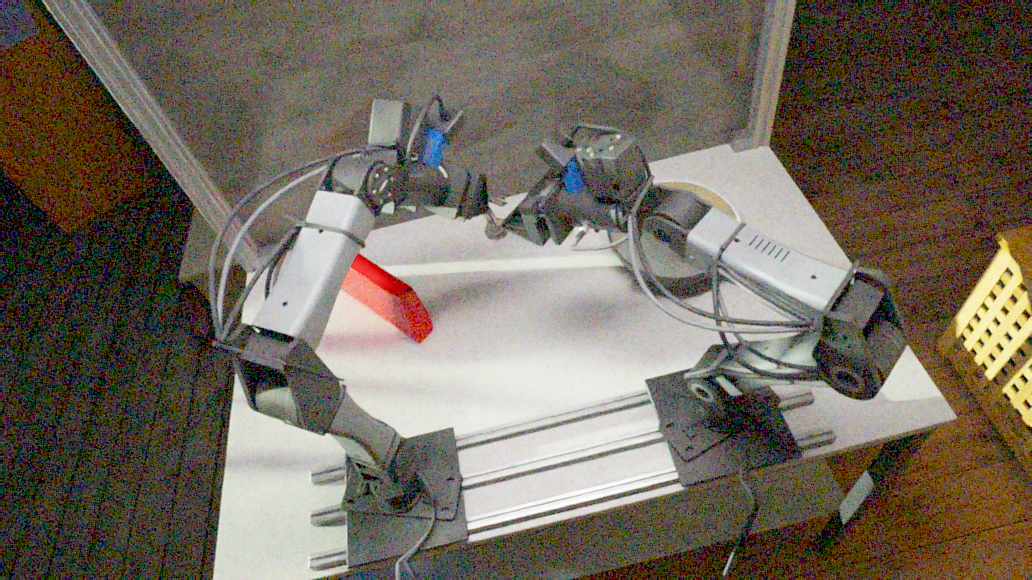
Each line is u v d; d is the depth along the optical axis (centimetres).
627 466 100.4
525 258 130.8
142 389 221.0
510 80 120.4
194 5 99.0
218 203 125.0
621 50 120.0
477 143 130.2
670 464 99.5
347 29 106.9
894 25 287.4
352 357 121.7
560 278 126.1
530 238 88.3
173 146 112.8
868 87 263.2
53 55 241.9
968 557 150.7
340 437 80.1
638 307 119.0
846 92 263.2
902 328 66.3
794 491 145.1
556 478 100.9
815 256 120.2
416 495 97.8
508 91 122.2
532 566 143.7
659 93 129.2
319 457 109.4
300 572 97.5
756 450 96.1
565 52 118.1
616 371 111.3
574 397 109.3
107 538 187.6
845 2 304.6
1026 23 274.9
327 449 110.2
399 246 138.4
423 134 80.0
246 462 110.9
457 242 136.5
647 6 114.0
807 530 160.4
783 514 142.4
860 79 267.1
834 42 285.9
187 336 233.4
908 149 237.8
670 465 99.4
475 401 111.8
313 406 67.5
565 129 131.7
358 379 118.3
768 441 96.7
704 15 117.5
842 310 64.1
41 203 269.1
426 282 130.8
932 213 217.3
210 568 177.4
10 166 253.8
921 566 151.2
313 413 67.7
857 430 98.2
